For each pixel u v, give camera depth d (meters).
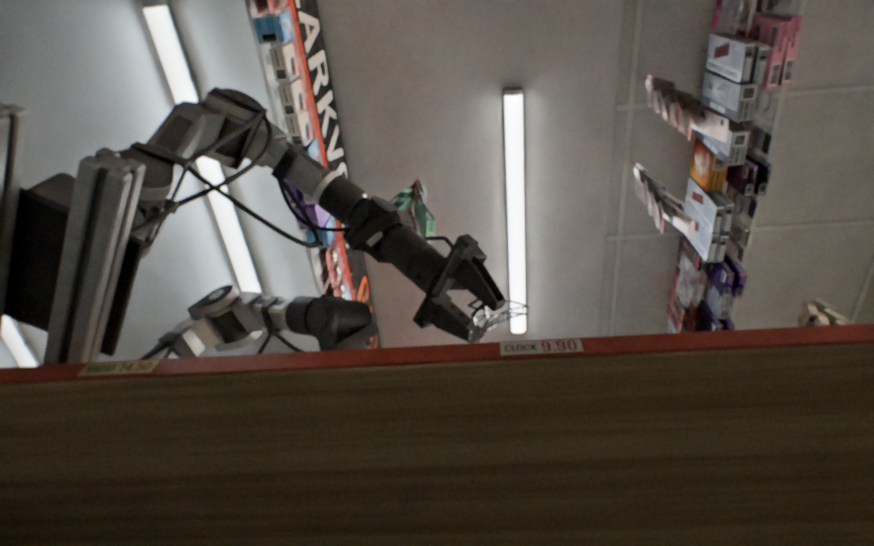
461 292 2.747
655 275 2.661
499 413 0.428
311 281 2.185
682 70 2.170
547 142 2.338
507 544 0.516
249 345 2.365
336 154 2.184
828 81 2.175
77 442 0.460
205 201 2.016
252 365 0.419
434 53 2.165
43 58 1.769
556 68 2.181
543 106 2.260
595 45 2.133
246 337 0.900
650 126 2.288
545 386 0.412
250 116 0.759
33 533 0.529
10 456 0.471
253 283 2.155
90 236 0.391
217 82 1.793
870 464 0.446
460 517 0.497
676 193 2.439
